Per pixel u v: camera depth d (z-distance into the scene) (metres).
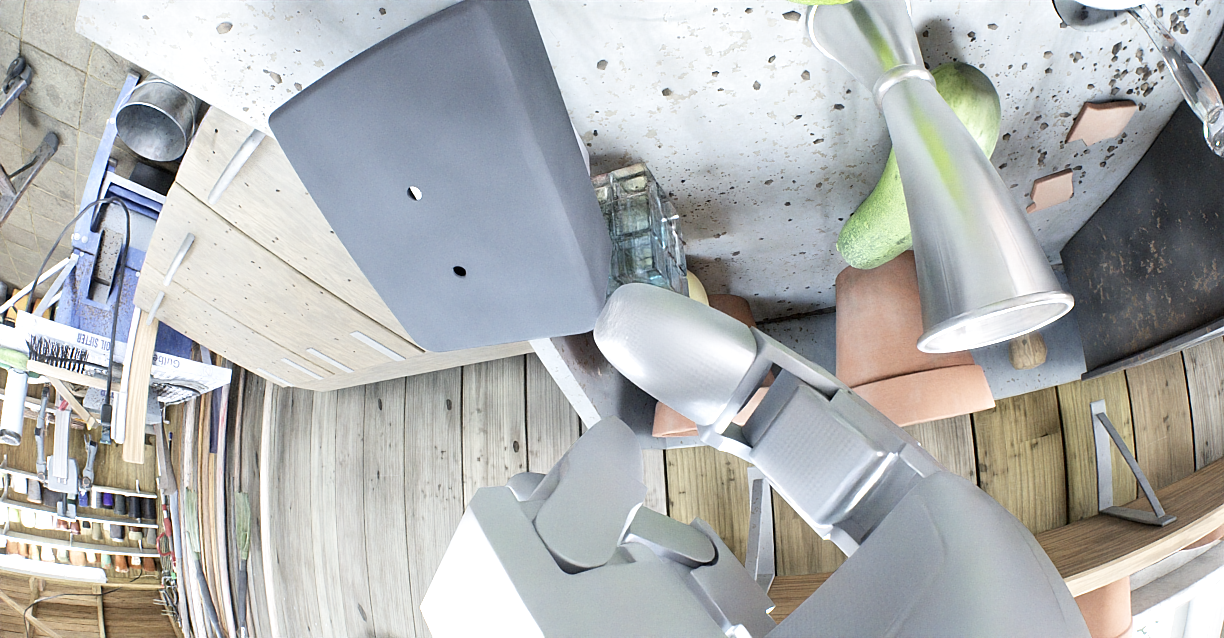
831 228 0.276
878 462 0.071
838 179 0.221
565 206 0.128
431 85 0.096
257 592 1.001
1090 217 0.225
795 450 0.082
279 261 0.385
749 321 0.388
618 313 0.091
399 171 0.115
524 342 0.575
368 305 0.462
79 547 1.435
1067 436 0.319
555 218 0.126
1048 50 0.102
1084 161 0.164
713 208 0.252
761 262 0.328
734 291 0.386
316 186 0.118
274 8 0.090
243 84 0.116
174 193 0.275
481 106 0.101
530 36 0.112
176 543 1.010
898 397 0.265
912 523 0.053
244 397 1.251
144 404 0.486
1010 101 0.139
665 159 0.206
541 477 0.110
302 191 0.298
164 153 0.725
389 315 0.481
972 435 0.389
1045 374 0.324
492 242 0.133
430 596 0.052
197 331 0.560
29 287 0.394
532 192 0.119
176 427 2.009
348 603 0.756
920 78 0.095
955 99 0.115
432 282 0.147
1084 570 0.176
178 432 1.946
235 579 1.114
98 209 0.589
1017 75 0.122
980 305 0.073
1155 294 0.152
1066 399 0.328
